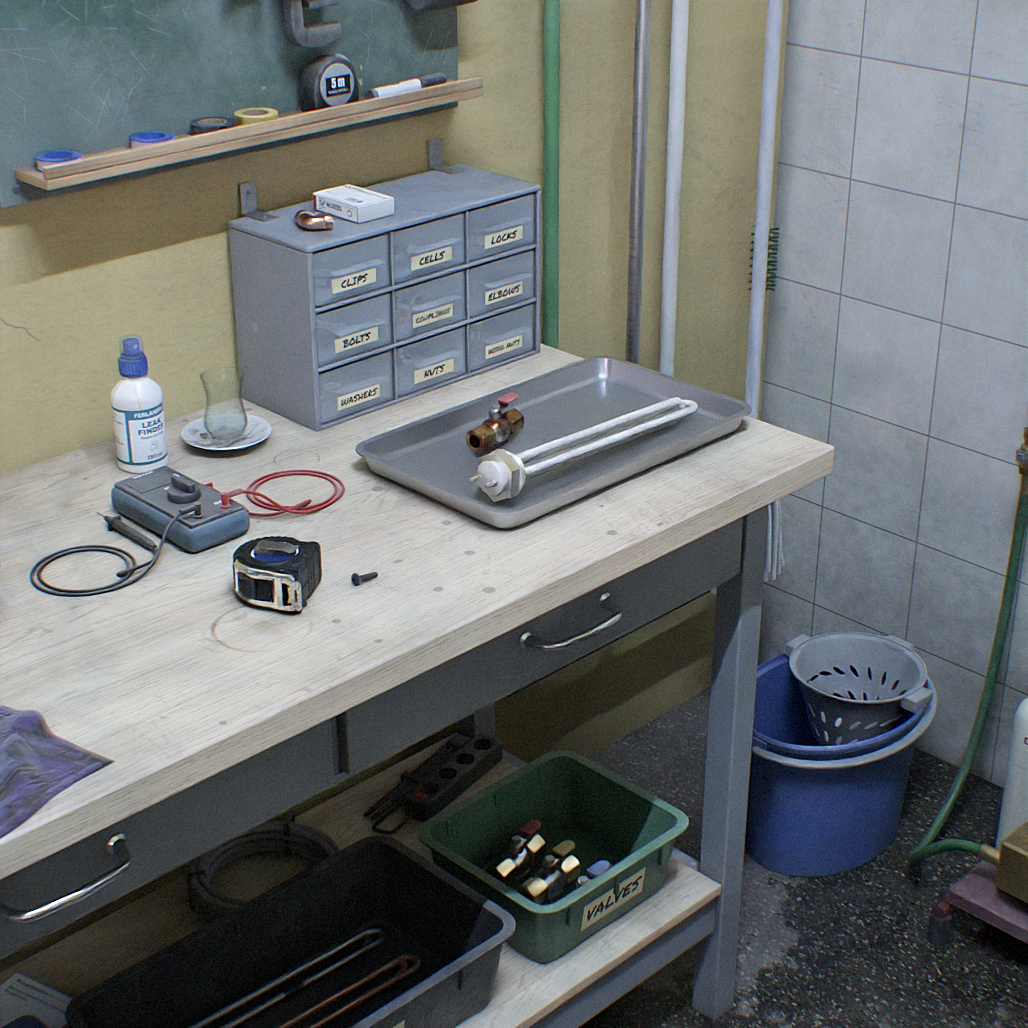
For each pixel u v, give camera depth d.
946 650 3.066
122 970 2.280
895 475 3.028
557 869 2.403
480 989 2.186
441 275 2.280
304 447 2.169
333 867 2.291
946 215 2.795
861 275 2.950
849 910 2.772
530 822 2.460
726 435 2.202
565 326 2.747
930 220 2.820
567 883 2.417
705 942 2.505
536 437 2.189
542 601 1.857
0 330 2.044
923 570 3.048
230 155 2.169
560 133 2.602
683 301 2.938
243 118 2.117
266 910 2.224
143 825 1.631
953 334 2.855
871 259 2.925
